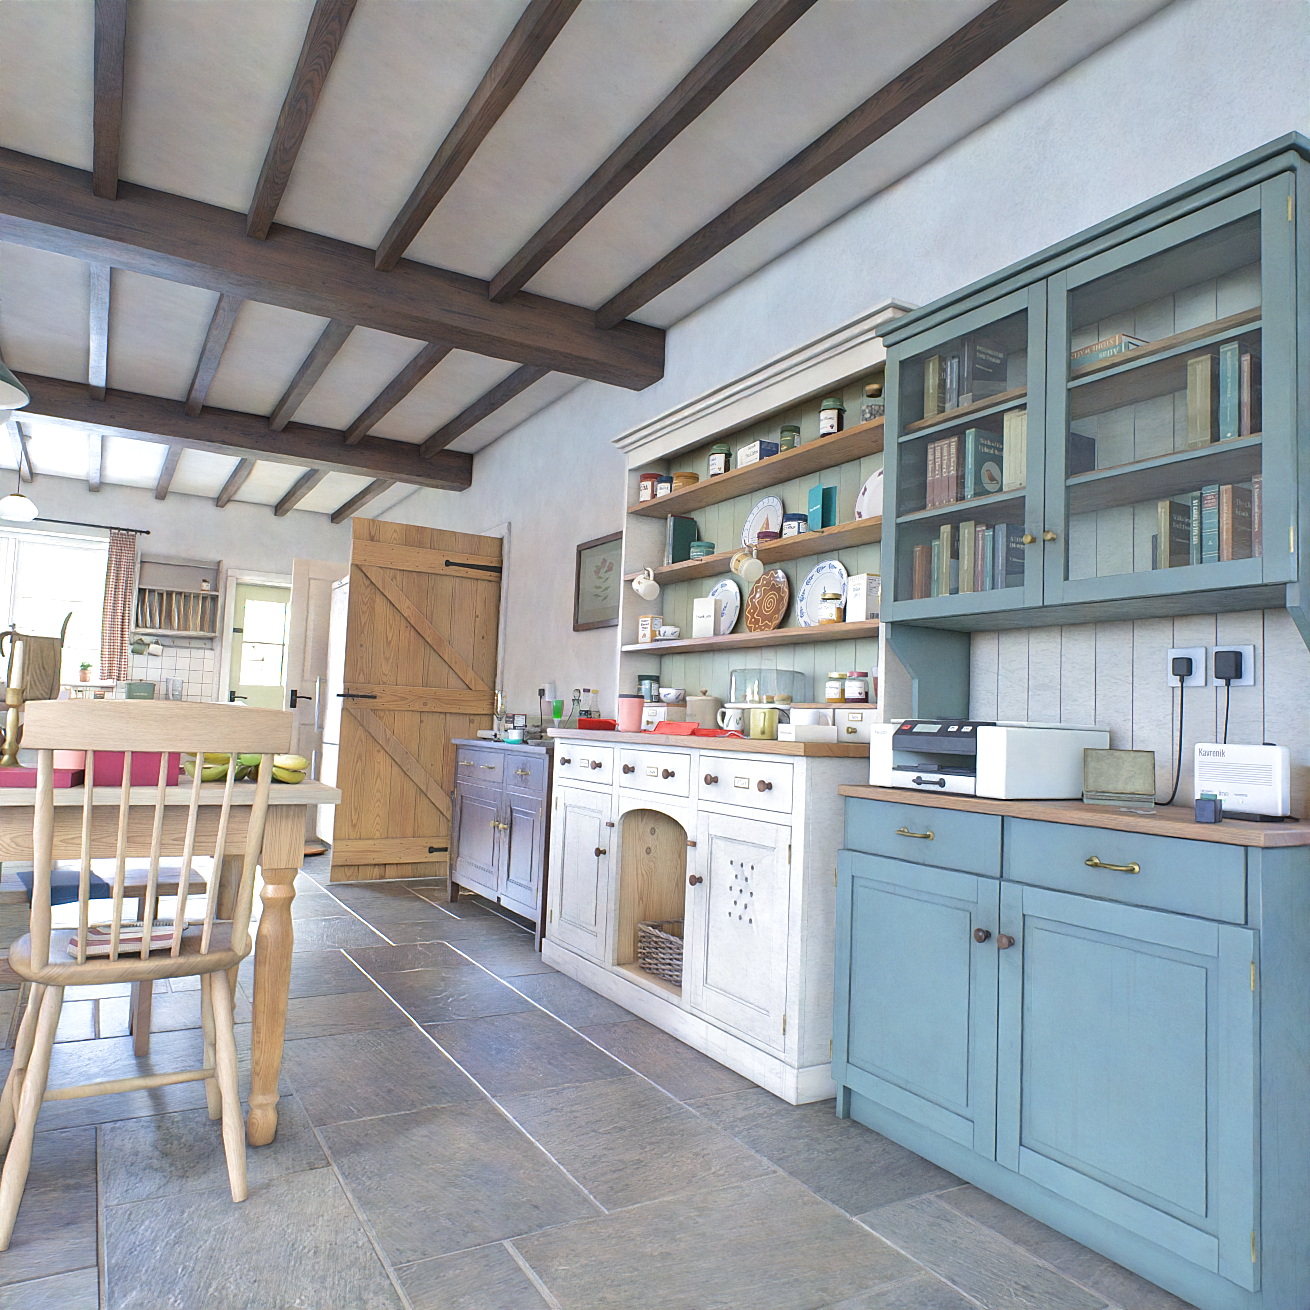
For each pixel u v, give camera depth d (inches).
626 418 181.40
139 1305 59.57
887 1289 64.81
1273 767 68.60
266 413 228.56
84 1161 77.93
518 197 129.45
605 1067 104.03
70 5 97.13
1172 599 74.74
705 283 152.31
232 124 115.84
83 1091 74.73
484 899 197.86
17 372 206.28
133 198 129.72
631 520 158.70
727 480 134.73
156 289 162.76
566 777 146.65
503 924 174.22
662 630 147.43
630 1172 79.93
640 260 145.63
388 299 146.41
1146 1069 66.30
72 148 122.24
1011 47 97.62
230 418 226.92
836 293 130.61
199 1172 76.91
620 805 131.56
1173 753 83.70
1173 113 89.98
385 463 244.75
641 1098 95.81
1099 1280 66.71
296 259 139.89
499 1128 87.44
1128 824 68.80
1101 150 96.39
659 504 151.08
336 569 280.76
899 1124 87.60
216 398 218.96
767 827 102.95
